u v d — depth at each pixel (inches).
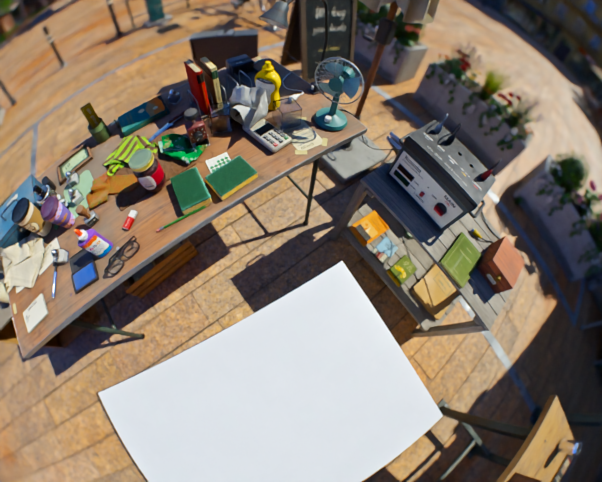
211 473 20.81
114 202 26.14
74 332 42.09
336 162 64.59
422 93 80.30
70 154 28.06
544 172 54.89
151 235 24.93
